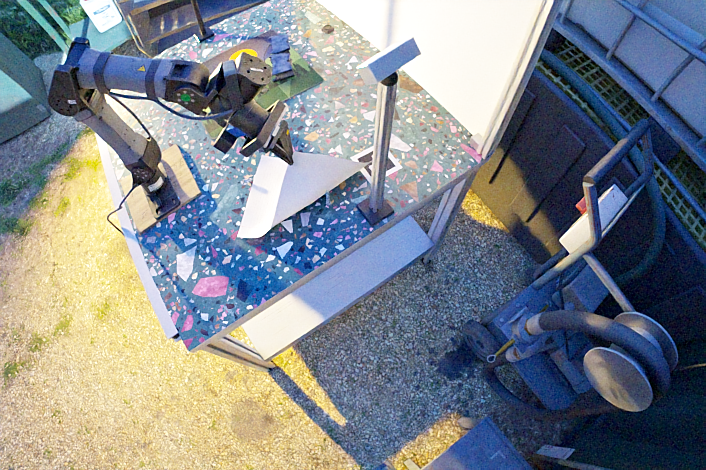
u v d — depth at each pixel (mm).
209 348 816
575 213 1262
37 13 1556
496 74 761
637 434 942
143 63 519
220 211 854
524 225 1574
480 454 1050
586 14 894
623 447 909
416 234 1430
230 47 1088
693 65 720
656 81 826
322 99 994
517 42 653
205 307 764
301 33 1114
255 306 771
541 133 1196
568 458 1148
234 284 787
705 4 647
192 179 875
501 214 1678
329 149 928
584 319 661
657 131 883
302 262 812
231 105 613
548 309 1065
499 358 1116
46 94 2036
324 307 1311
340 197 876
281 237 833
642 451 824
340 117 970
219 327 749
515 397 1324
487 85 807
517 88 698
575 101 1045
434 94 999
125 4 1218
